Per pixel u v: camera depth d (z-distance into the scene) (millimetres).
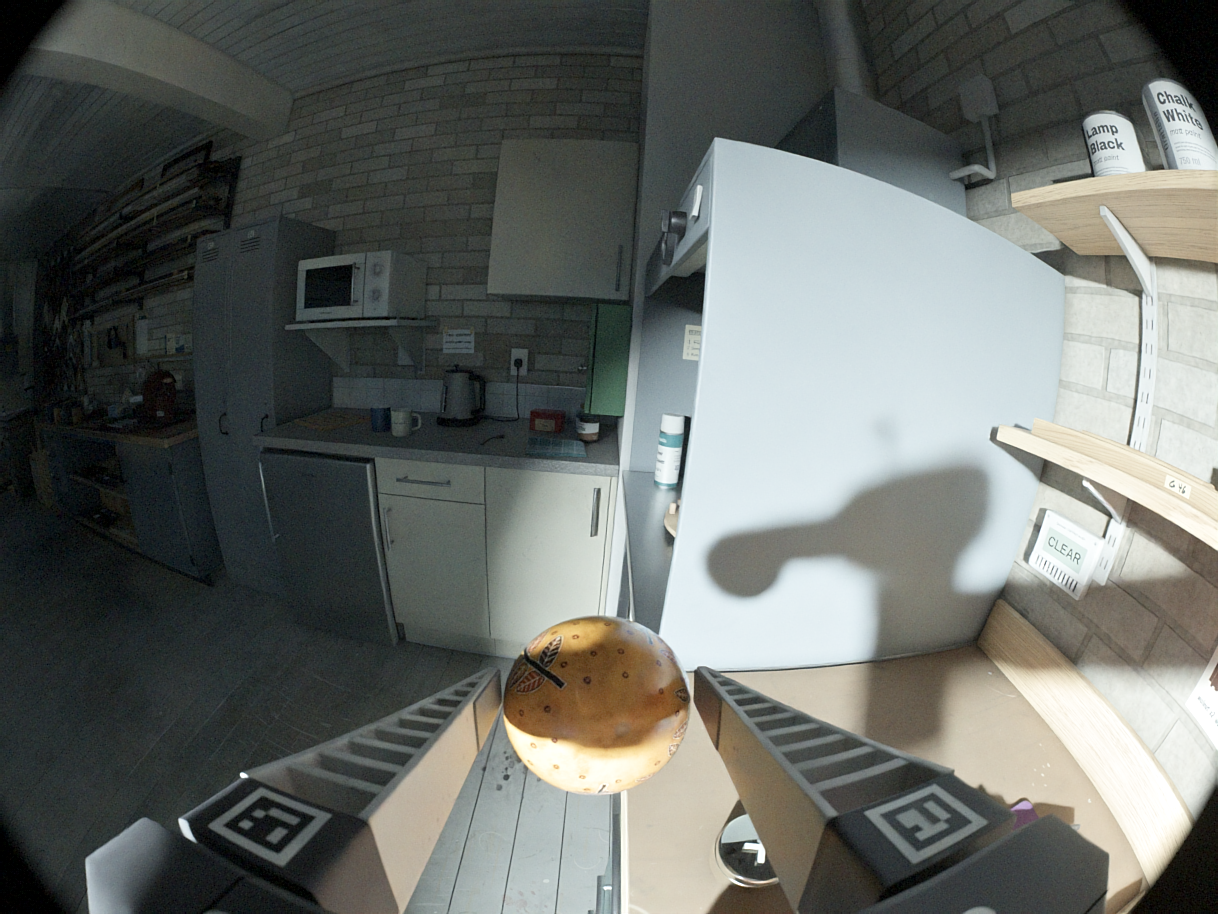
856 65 567
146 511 1512
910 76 579
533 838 921
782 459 441
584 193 1396
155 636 1218
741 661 518
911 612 496
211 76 845
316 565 1508
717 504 458
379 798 61
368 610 1552
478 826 935
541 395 1913
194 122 1278
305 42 1031
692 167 1091
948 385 408
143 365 1911
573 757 132
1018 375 396
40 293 1658
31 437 1678
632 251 1454
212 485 1626
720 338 410
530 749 138
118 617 1192
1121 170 121
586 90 1517
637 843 283
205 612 1513
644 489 1186
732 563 477
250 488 1617
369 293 1419
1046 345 379
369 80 1471
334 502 1424
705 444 440
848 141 528
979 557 471
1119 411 273
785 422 430
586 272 1480
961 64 399
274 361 1469
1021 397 404
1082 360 341
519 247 1459
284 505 1440
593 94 1522
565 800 1067
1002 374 398
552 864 841
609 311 1235
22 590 832
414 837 67
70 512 1608
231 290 1367
